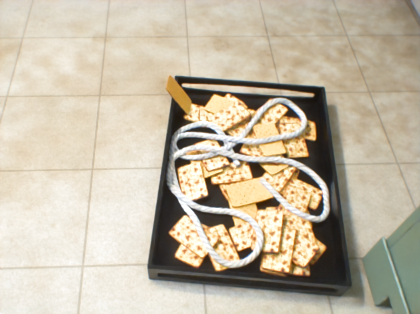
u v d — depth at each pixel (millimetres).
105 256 802
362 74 1100
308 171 886
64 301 752
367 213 867
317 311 752
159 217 813
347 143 969
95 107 1014
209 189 878
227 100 980
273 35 1181
